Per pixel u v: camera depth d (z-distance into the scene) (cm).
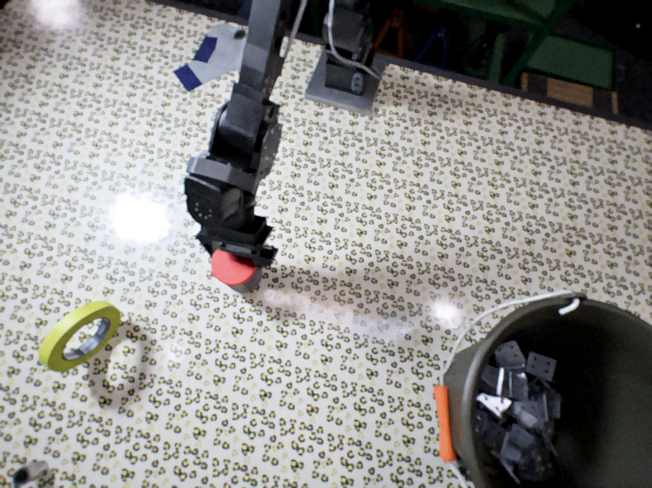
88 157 72.4
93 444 55.1
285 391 59.0
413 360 61.6
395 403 59.1
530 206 73.0
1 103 75.9
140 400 57.5
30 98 76.7
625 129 81.0
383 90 81.7
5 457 54.0
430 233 69.9
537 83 171.5
